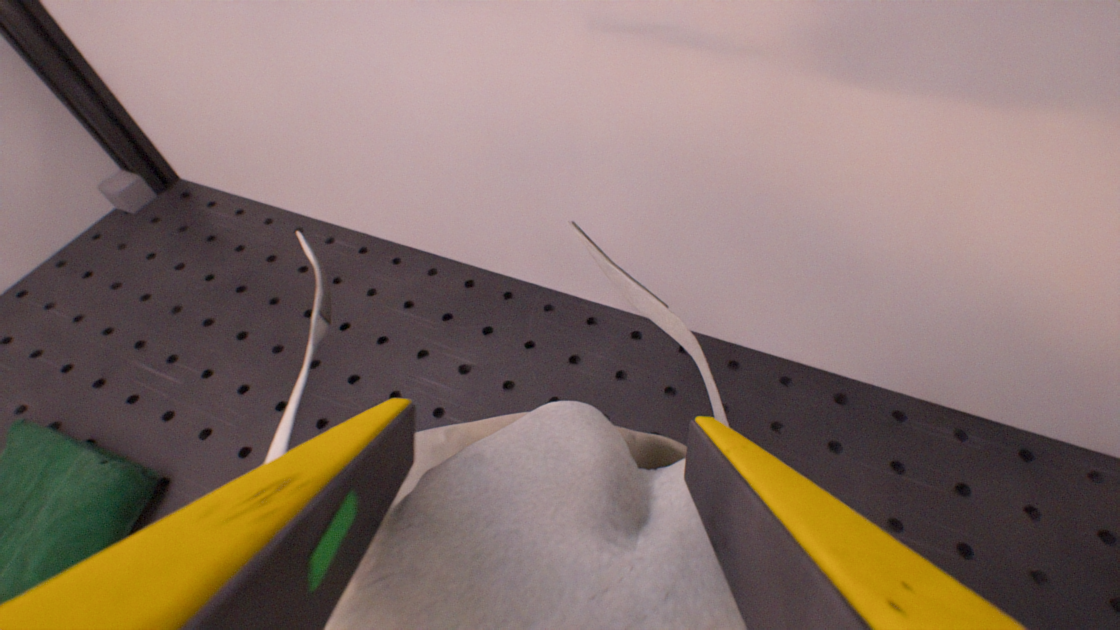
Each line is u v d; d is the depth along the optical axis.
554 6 0.329
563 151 0.416
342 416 0.492
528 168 0.446
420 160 0.494
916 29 0.264
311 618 0.063
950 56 0.267
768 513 0.067
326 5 0.398
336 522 0.068
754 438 0.460
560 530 0.087
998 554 0.395
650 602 0.078
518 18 0.344
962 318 0.388
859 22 0.271
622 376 0.517
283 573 0.055
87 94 0.599
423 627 0.076
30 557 0.394
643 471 0.124
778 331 0.480
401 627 0.076
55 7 0.536
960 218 0.330
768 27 0.290
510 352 0.526
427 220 0.566
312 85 0.473
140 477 0.438
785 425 0.465
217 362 0.536
